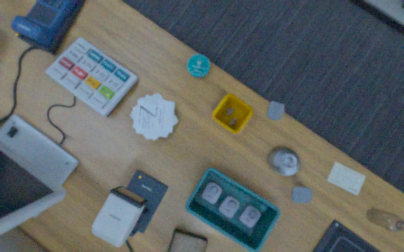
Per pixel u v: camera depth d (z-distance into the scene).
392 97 1.558
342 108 1.550
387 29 1.607
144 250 0.580
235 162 0.602
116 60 0.631
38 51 0.633
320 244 0.576
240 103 0.577
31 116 0.615
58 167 0.586
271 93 1.561
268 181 0.597
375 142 1.527
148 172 0.600
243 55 1.588
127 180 0.598
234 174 0.599
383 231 0.585
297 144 0.607
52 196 0.451
